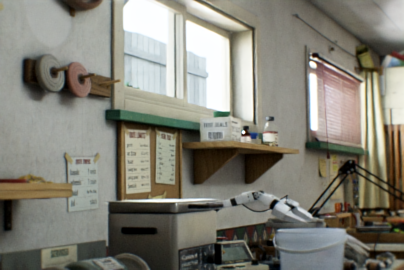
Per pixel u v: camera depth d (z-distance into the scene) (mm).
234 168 3008
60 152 1920
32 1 1835
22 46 1793
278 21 3602
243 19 3133
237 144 2518
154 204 1675
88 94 2051
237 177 3034
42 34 1868
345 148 4409
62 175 1924
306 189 3920
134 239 1687
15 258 1359
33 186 1584
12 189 1520
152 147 2356
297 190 3774
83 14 2043
